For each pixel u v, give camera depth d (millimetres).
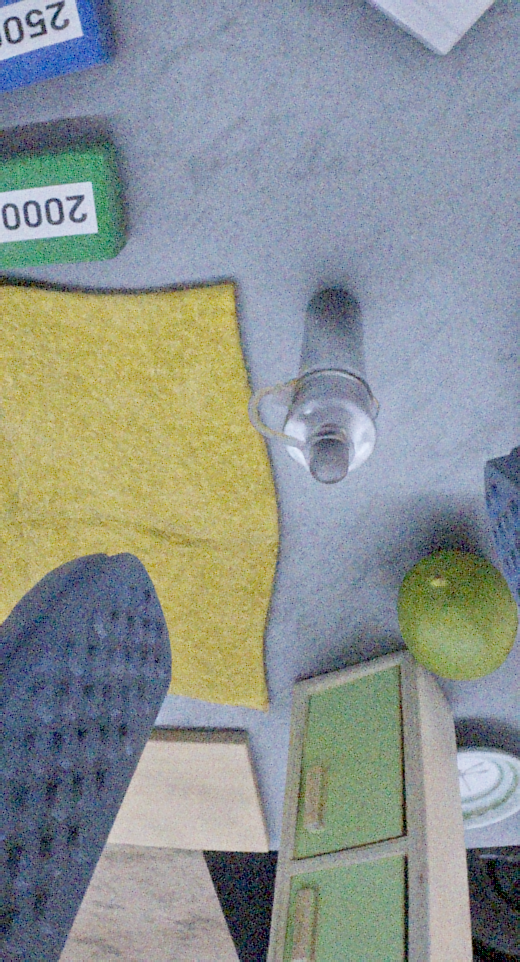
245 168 291
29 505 393
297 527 389
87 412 358
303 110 276
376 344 329
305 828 355
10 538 407
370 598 411
